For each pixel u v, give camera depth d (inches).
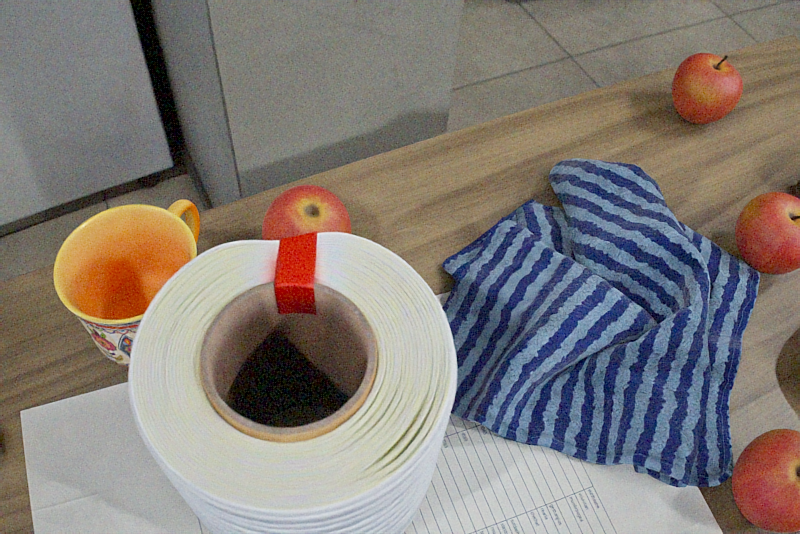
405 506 14.52
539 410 19.08
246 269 14.48
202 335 13.58
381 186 23.55
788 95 27.84
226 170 38.22
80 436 18.03
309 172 37.52
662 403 18.14
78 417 18.33
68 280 17.49
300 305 14.72
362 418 12.82
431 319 14.03
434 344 13.74
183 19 34.10
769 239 20.68
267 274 14.32
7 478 17.22
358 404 12.89
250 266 14.49
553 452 18.61
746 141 25.99
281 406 18.54
